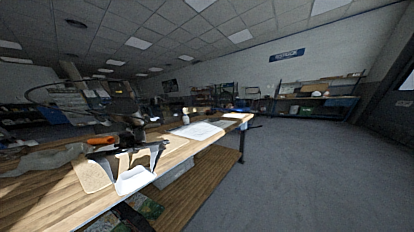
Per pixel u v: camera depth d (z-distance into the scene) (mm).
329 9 2139
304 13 2216
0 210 204
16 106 4134
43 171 319
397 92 1877
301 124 2834
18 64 3984
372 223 681
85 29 2338
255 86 4045
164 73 6708
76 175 293
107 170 209
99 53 3509
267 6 1988
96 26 2265
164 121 820
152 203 715
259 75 3839
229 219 746
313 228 673
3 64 3782
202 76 5224
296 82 3157
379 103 2182
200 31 2632
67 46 2982
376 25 2241
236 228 694
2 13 1832
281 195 901
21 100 4184
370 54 2425
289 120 3307
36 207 206
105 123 174
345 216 727
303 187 965
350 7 2122
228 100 4988
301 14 2240
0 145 1724
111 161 226
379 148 1518
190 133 582
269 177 1101
